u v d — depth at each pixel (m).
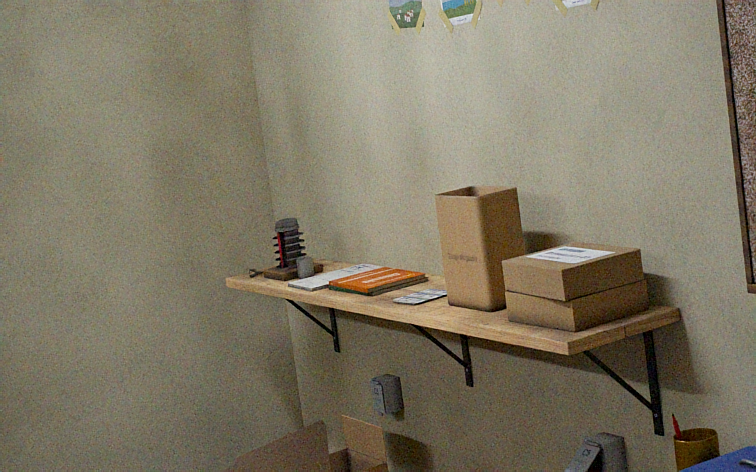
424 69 3.309
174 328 4.048
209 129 4.079
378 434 3.539
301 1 3.799
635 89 2.663
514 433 3.228
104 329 3.953
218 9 4.082
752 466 2.357
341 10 3.613
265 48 4.042
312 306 4.053
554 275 2.610
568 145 2.873
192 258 4.067
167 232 4.030
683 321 2.652
